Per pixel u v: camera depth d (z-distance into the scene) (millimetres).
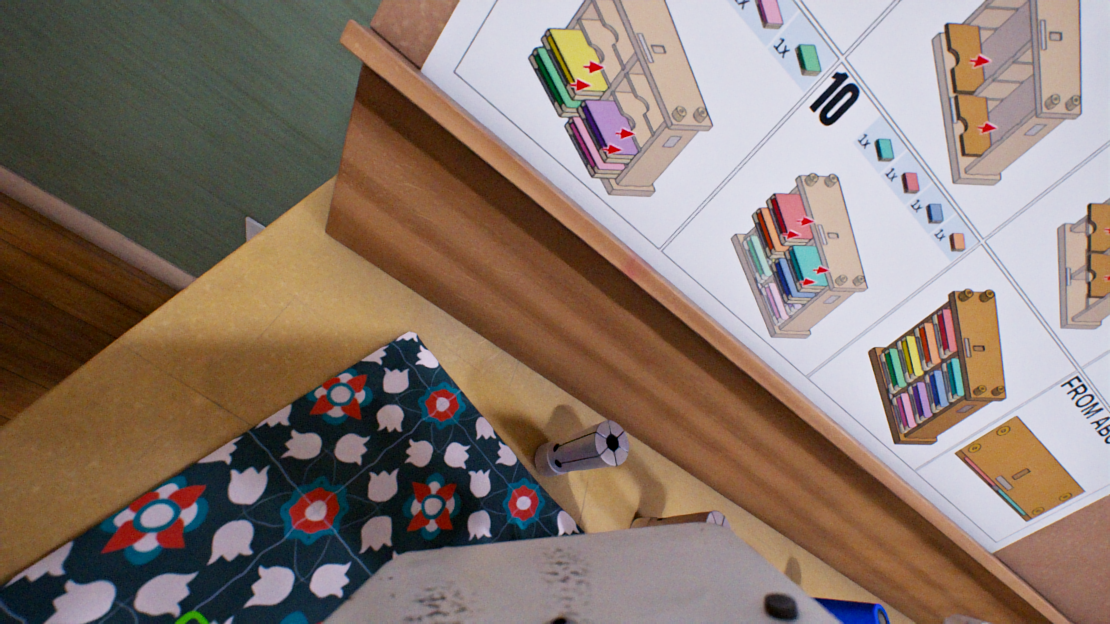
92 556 129
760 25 130
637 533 92
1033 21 130
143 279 789
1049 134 145
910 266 168
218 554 145
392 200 185
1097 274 170
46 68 471
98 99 484
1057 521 242
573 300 198
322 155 442
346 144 169
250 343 179
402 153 164
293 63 369
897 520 260
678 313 163
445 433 210
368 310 215
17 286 688
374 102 150
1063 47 133
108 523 133
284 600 150
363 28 122
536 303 208
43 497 129
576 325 211
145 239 715
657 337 199
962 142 146
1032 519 240
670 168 150
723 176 151
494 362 246
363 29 121
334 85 373
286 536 158
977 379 194
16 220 720
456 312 236
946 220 159
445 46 133
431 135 153
